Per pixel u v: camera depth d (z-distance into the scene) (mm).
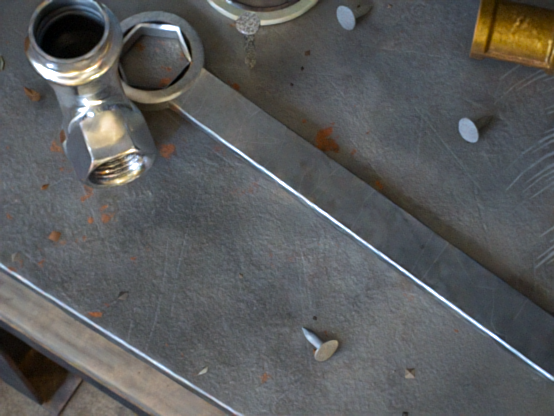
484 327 478
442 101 516
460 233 498
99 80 440
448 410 475
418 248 488
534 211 500
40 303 1067
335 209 494
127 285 493
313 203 495
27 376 1449
